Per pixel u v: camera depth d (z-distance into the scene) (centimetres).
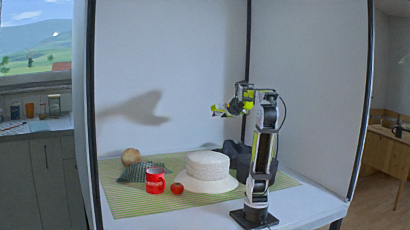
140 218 107.7
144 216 109.2
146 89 168.4
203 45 172.8
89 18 60.0
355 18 103.5
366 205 265.8
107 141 168.8
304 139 147.4
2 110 184.7
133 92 166.1
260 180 103.8
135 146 176.2
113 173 146.9
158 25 159.2
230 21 174.3
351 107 115.6
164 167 156.1
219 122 192.6
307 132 144.8
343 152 122.7
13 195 164.6
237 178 142.4
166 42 164.1
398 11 298.2
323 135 134.2
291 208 115.8
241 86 123.6
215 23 171.2
